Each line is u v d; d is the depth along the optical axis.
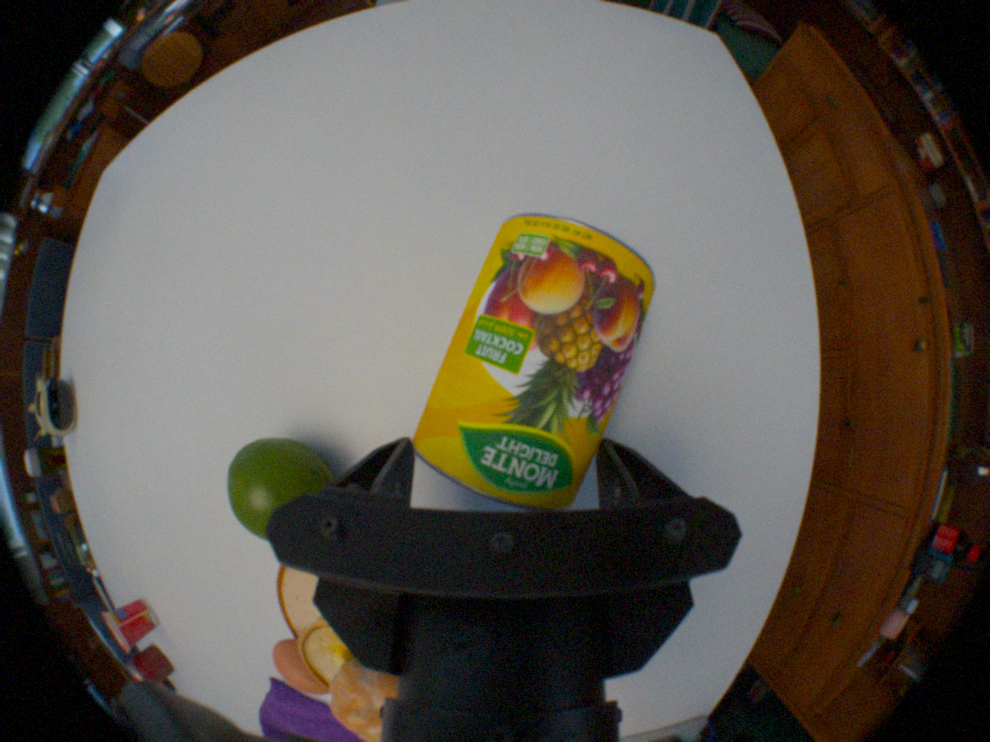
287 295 0.196
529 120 0.196
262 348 0.195
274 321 0.195
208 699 0.185
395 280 0.194
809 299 0.188
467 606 0.067
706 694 0.177
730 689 0.587
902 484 0.293
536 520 0.070
